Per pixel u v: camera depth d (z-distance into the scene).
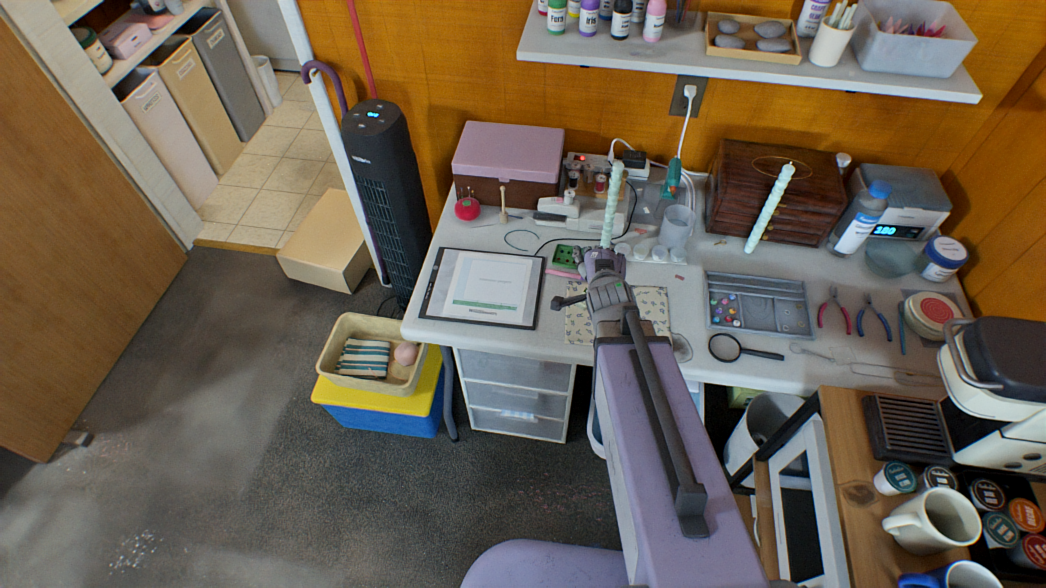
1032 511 0.772
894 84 0.926
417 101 1.384
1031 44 1.025
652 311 1.125
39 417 1.610
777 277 1.180
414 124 1.446
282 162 2.550
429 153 1.520
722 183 1.144
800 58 0.951
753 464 1.235
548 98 1.314
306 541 1.529
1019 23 0.999
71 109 1.591
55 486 1.619
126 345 1.911
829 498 0.936
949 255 1.119
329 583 1.463
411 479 1.638
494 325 1.100
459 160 1.234
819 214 1.141
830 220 1.147
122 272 1.856
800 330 1.089
